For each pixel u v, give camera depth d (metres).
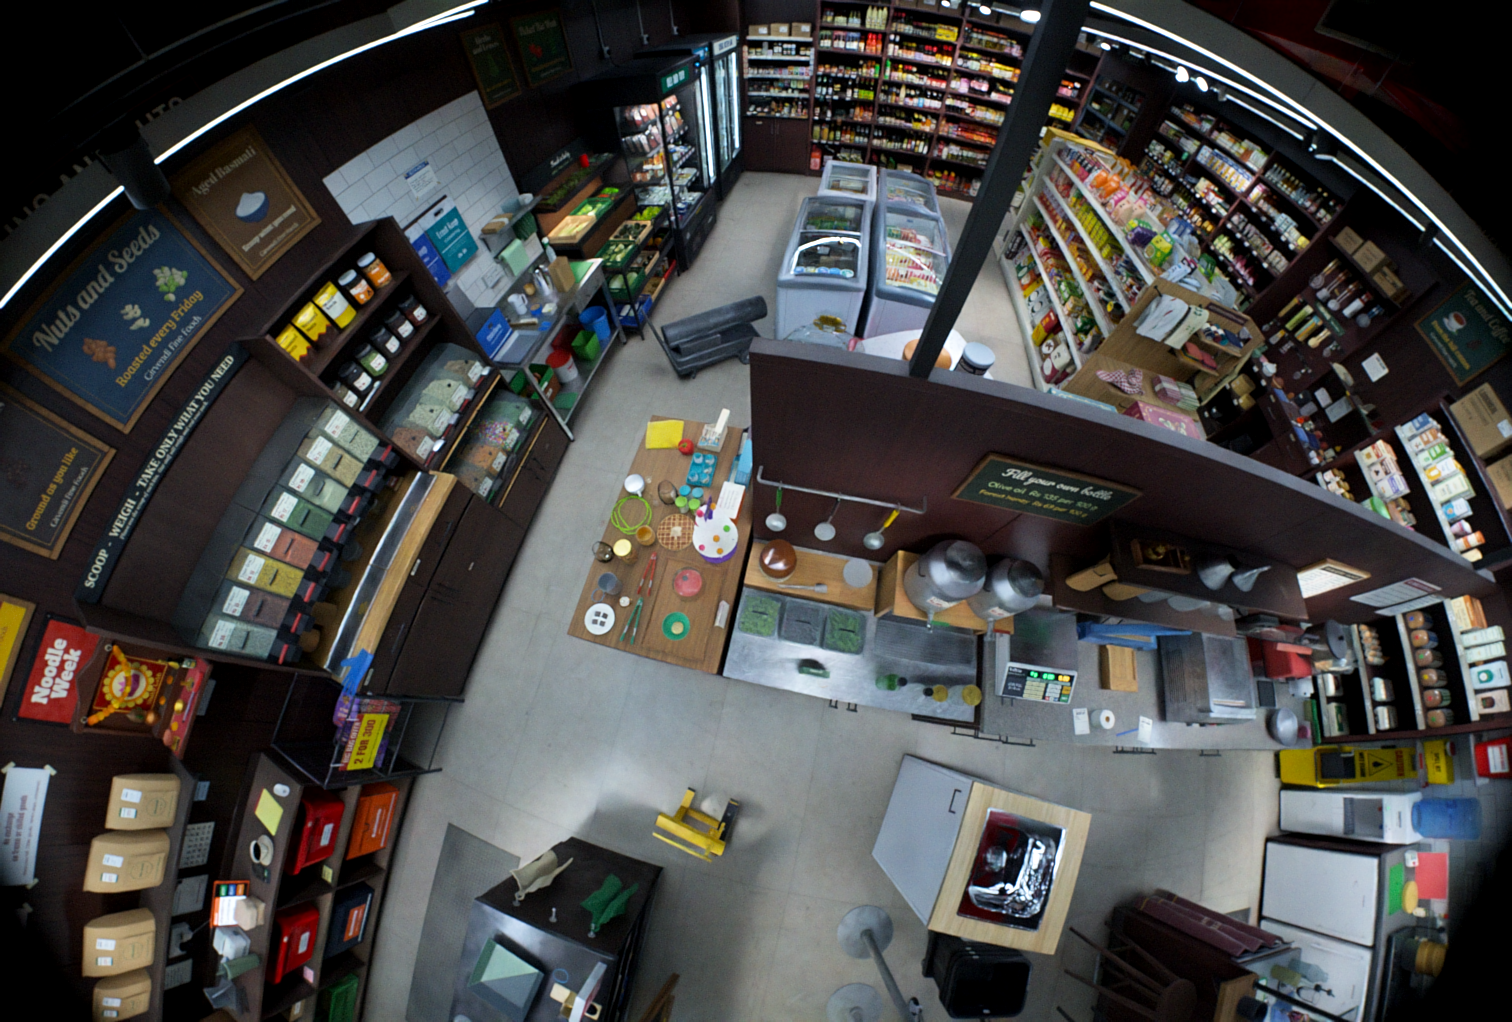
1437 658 0.838
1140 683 1.360
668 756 2.107
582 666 2.335
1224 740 1.198
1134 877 1.598
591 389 3.337
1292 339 2.184
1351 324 1.589
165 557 0.877
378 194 1.425
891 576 1.453
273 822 1.117
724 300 3.831
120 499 0.701
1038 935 1.027
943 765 2.029
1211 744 1.201
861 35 3.597
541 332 2.421
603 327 3.200
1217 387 1.941
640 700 2.246
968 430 0.814
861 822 1.922
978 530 1.201
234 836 1.037
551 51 2.012
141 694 0.757
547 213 2.504
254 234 0.956
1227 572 0.790
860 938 1.609
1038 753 2.010
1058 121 3.779
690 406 3.208
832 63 4.002
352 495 1.531
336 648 1.504
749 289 3.907
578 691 2.269
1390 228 1.075
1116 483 0.808
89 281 0.455
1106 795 1.850
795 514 1.401
